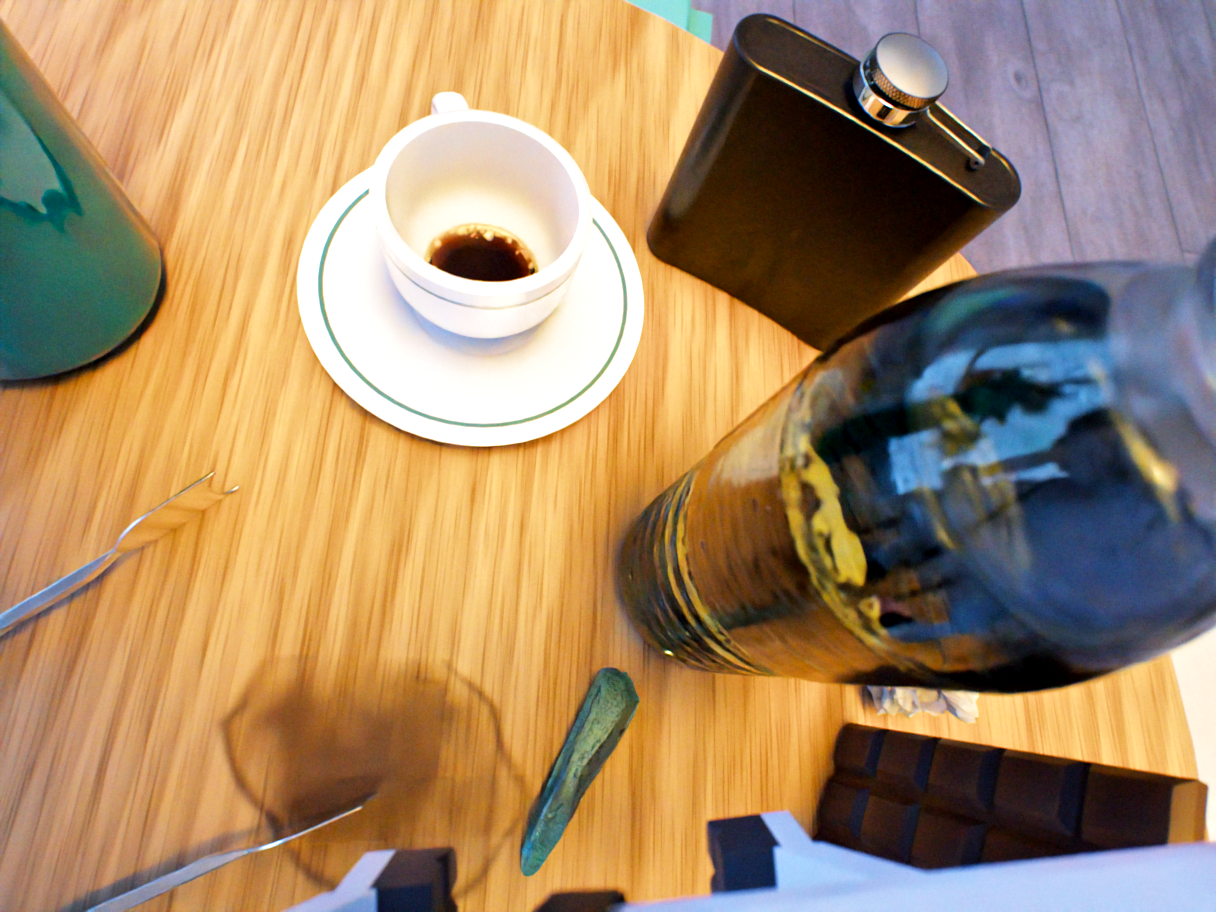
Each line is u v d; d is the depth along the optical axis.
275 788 0.190
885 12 1.496
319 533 0.212
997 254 1.358
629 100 0.293
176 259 0.227
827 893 0.071
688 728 0.221
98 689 0.187
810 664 0.129
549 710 0.213
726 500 0.131
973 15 1.567
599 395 0.235
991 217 0.192
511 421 0.226
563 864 0.201
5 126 0.143
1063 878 0.070
